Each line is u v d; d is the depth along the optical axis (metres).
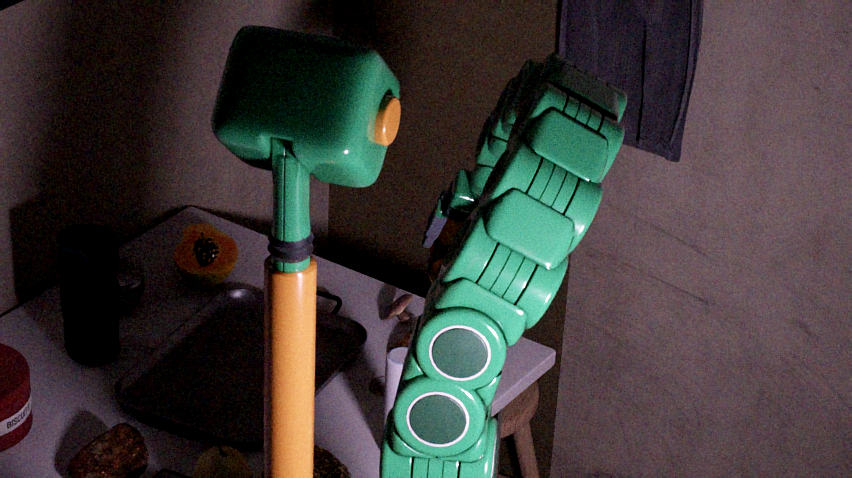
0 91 2.875
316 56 1.845
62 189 3.068
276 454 2.032
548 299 2.031
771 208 3.181
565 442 3.635
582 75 2.149
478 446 2.108
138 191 3.235
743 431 3.390
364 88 1.836
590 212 2.036
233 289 3.077
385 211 3.665
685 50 3.130
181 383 2.881
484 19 3.362
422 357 2.060
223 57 3.314
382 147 1.906
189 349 2.959
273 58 1.854
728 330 3.325
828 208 3.118
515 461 3.726
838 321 3.190
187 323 2.992
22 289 3.062
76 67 3.003
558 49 3.272
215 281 3.084
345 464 2.733
